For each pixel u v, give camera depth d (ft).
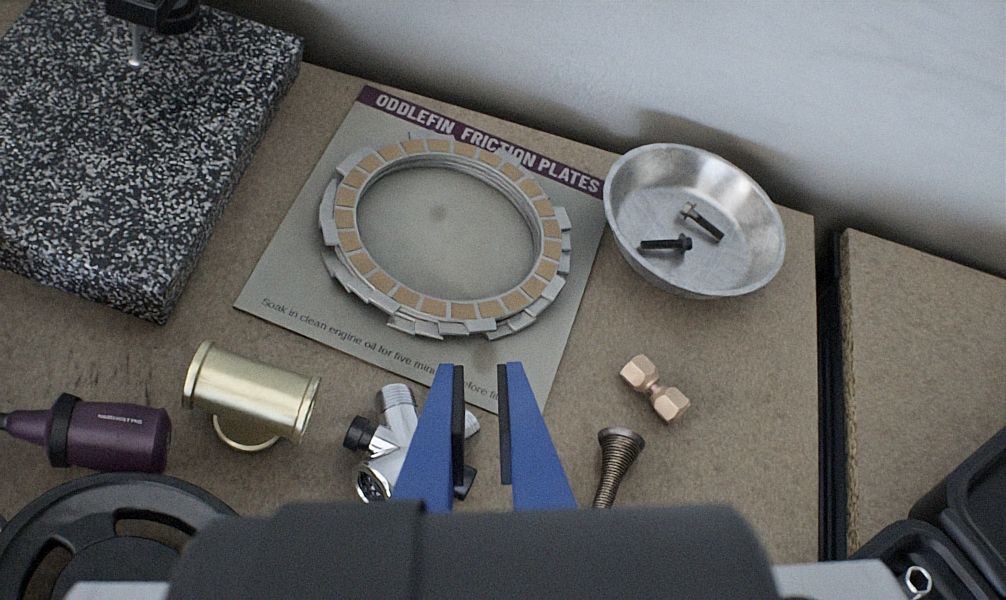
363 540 0.267
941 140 2.270
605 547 0.270
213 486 1.701
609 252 2.186
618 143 2.429
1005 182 2.327
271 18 2.296
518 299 2.002
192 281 1.906
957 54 2.095
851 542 1.973
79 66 1.983
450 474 0.646
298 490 1.734
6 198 1.778
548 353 2.000
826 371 2.308
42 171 1.828
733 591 0.253
